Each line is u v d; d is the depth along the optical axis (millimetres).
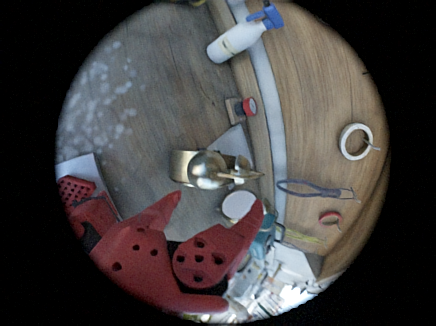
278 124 343
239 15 205
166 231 203
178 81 207
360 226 174
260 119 359
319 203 325
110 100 119
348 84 140
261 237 341
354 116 161
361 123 152
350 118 171
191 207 253
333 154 240
